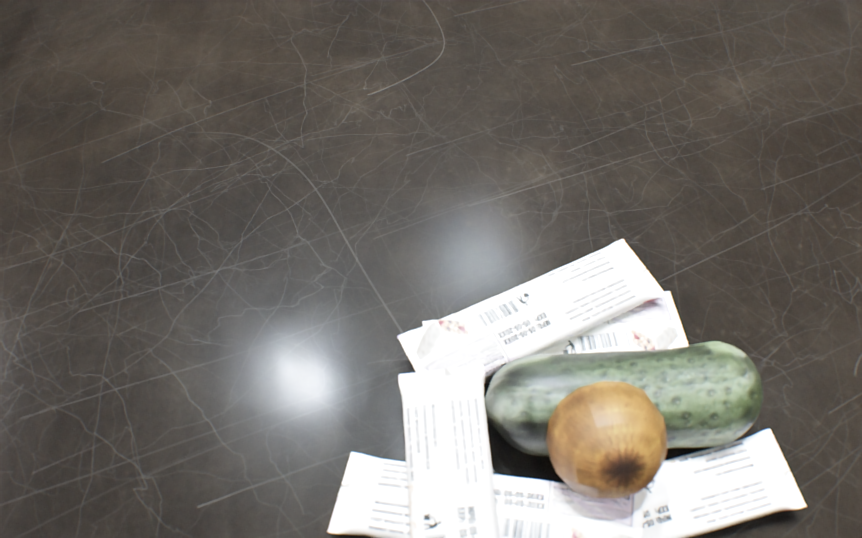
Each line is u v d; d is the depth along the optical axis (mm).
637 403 279
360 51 521
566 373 305
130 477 332
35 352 373
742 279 397
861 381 356
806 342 371
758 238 414
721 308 385
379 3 558
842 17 553
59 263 409
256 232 421
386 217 426
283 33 537
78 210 434
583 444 274
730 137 465
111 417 351
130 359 371
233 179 446
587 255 408
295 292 395
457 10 551
